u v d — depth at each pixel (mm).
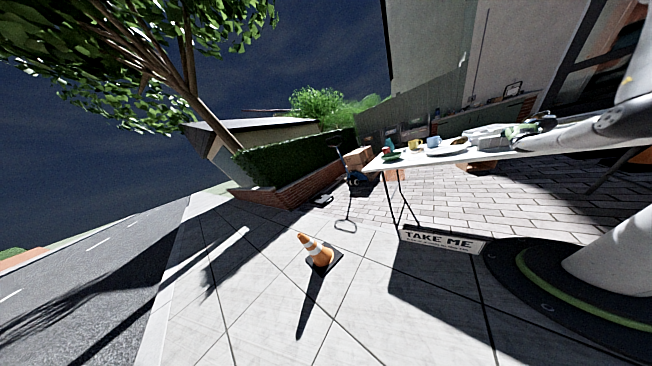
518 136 443
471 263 708
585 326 421
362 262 911
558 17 1664
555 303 481
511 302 539
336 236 1242
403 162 864
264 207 2803
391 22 3346
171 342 811
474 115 2318
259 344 668
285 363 578
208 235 2299
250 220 2343
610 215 713
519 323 486
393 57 3763
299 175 2396
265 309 820
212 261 1503
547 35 1771
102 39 1656
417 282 704
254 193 2599
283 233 1589
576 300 448
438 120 2587
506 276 589
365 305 681
